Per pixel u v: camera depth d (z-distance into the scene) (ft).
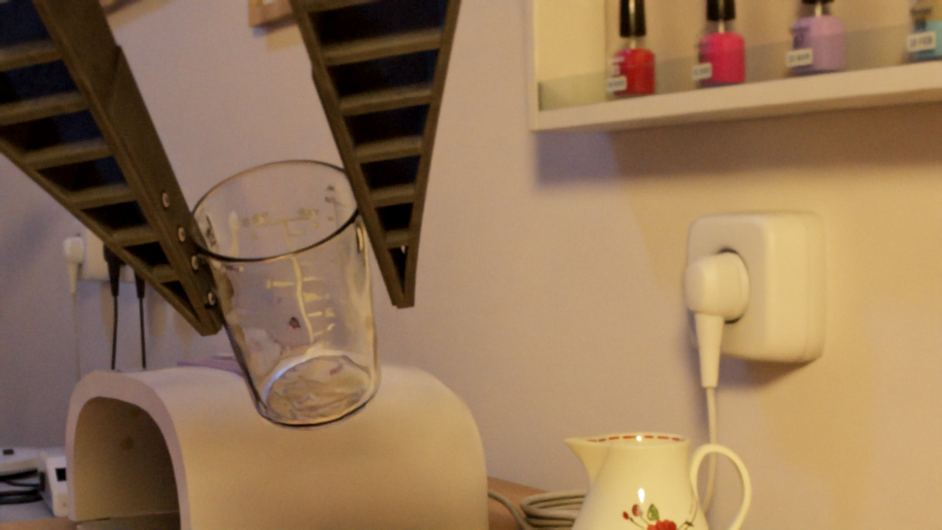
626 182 3.278
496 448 3.889
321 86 1.010
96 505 3.317
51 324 7.728
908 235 2.558
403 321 4.278
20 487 6.090
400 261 1.205
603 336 3.417
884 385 2.650
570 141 3.452
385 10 0.997
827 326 2.766
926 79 2.229
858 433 2.721
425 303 4.152
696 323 2.819
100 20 1.042
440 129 3.982
